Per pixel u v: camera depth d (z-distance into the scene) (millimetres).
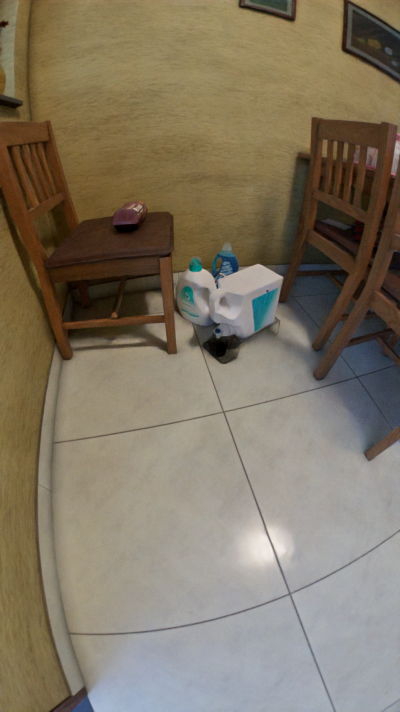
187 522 596
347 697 191
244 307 843
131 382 909
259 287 830
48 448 671
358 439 775
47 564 427
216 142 862
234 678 291
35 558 403
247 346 1064
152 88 616
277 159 969
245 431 796
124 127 718
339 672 265
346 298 865
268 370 977
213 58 550
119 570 488
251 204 1130
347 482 672
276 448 757
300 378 956
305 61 572
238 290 815
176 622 405
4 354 534
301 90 697
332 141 637
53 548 489
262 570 508
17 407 559
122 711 180
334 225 977
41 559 414
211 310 850
